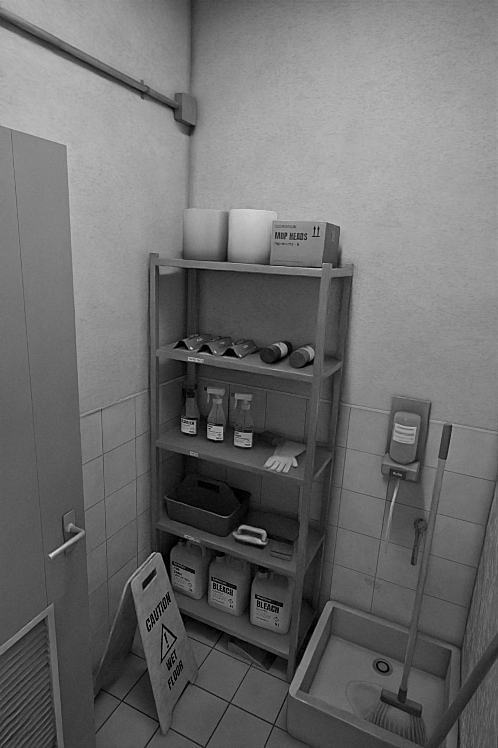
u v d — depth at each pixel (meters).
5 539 1.121
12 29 1.242
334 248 1.746
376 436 1.952
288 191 1.895
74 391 1.262
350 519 2.088
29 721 1.296
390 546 2.031
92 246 1.619
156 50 1.759
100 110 1.558
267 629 2.097
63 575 1.330
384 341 1.854
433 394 1.815
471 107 1.563
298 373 1.675
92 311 1.666
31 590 1.224
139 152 1.760
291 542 2.029
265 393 2.141
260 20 1.801
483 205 1.608
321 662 2.062
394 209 1.735
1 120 1.253
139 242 1.840
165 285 2.040
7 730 1.224
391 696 1.723
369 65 1.670
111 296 1.743
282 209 1.922
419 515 1.944
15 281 1.041
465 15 1.518
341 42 1.694
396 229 1.747
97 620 1.968
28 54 1.294
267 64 1.825
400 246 1.753
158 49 1.768
